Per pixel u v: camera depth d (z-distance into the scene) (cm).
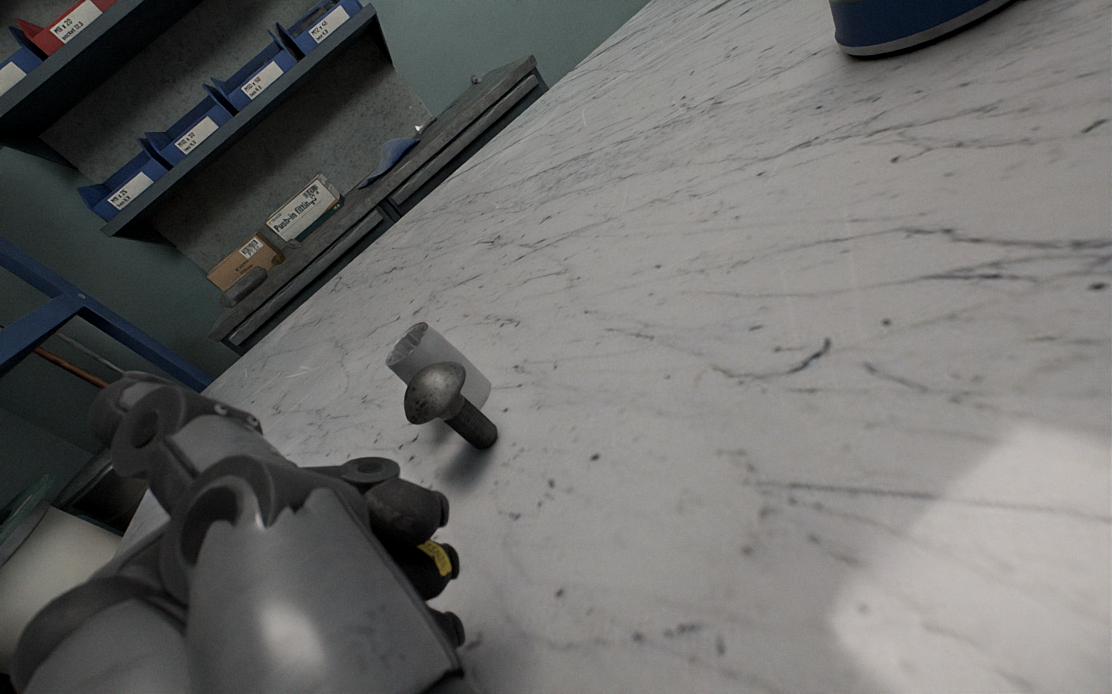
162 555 7.9
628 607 13.9
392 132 115.0
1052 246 13.9
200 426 9.4
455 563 13.4
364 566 7.3
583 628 14.2
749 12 42.5
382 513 12.1
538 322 27.5
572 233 32.9
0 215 95.5
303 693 5.7
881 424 13.3
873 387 14.1
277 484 7.8
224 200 107.1
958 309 14.2
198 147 87.1
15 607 47.9
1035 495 10.5
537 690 13.8
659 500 15.6
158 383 11.4
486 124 93.7
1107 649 8.6
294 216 101.6
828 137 23.5
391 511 12.0
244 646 6.1
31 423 109.5
